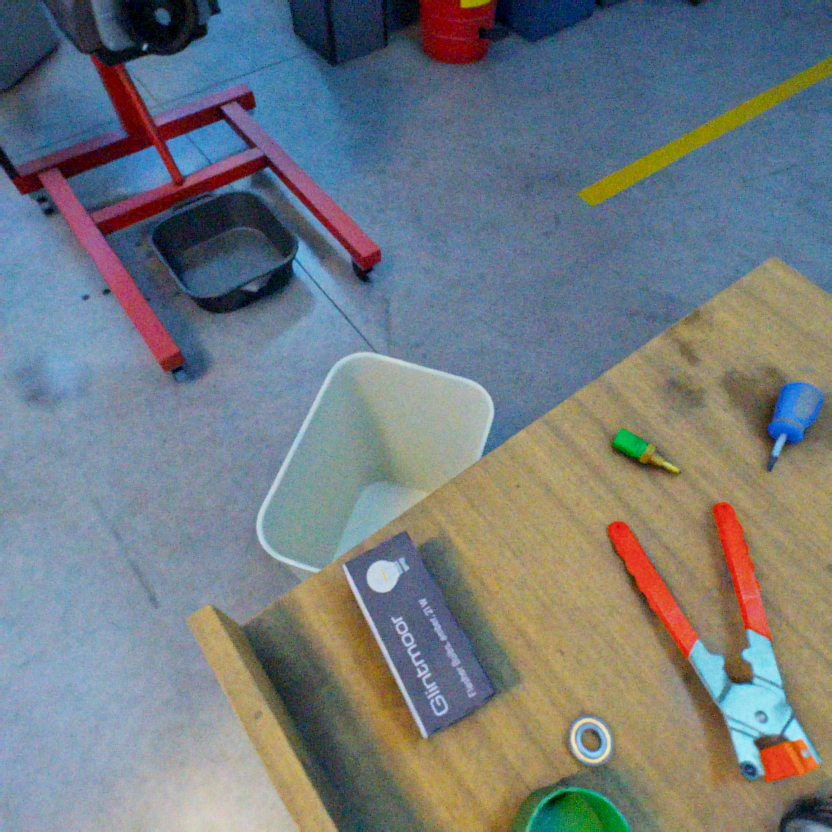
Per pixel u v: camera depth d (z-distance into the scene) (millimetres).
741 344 612
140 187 1973
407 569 427
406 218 1930
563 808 400
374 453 1315
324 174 2032
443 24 2271
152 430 1506
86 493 1414
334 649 450
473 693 387
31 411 1525
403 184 2016
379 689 437
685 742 425
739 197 2028
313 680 439
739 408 572
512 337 1691
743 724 408
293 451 936
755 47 2530
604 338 1698
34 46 2274
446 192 2001
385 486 1420
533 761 416
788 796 410
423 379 1042
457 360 1644
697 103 2307
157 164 2035
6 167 1710
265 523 891
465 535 499
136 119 1832
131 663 1226
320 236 1878
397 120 2199
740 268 1855
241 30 2491
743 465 540
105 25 1063
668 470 526
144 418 1523
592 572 486
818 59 2495
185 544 1357
